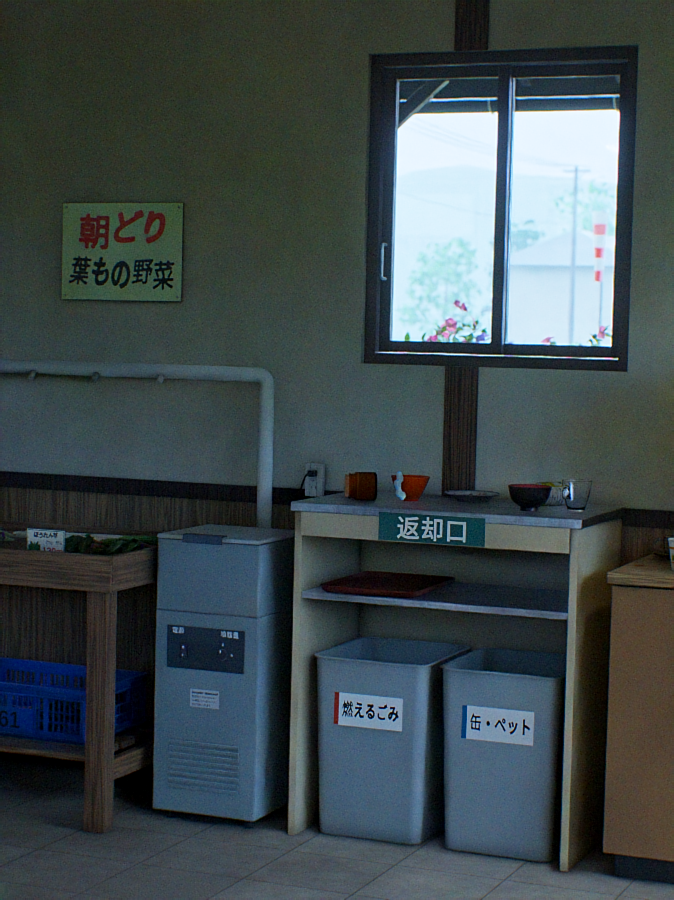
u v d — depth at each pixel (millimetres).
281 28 5773
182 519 5978
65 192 6081
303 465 5813
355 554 5702
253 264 5845
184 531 5538
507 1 5503
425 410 5656
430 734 5324
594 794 5305
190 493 5956
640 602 4935
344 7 5693
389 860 5154
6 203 6164
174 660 5465
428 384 5649
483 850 5224
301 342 5797
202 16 5870
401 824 5311
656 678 4928
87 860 5082
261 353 5849
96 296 6047
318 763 5516
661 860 5007
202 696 5441
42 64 6090
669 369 5376
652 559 5255
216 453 5923
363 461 5739
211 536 5365
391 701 5293
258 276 5840
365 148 5689
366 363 5727
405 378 5675
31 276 6142
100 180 6031
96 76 6019
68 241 6076
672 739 4920
